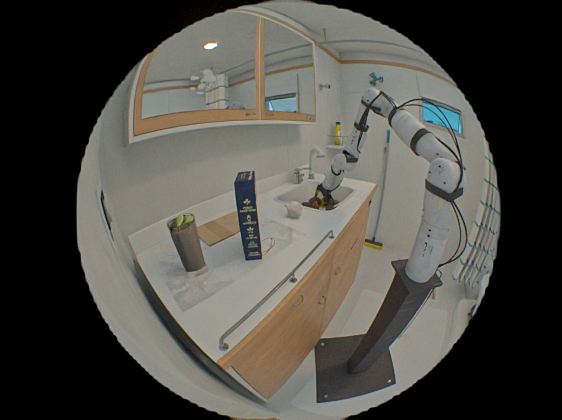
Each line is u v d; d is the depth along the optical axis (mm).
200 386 86
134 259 476
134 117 292
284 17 661
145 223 502
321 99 1256
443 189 310
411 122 406
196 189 652
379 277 1500
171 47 259
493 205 587
